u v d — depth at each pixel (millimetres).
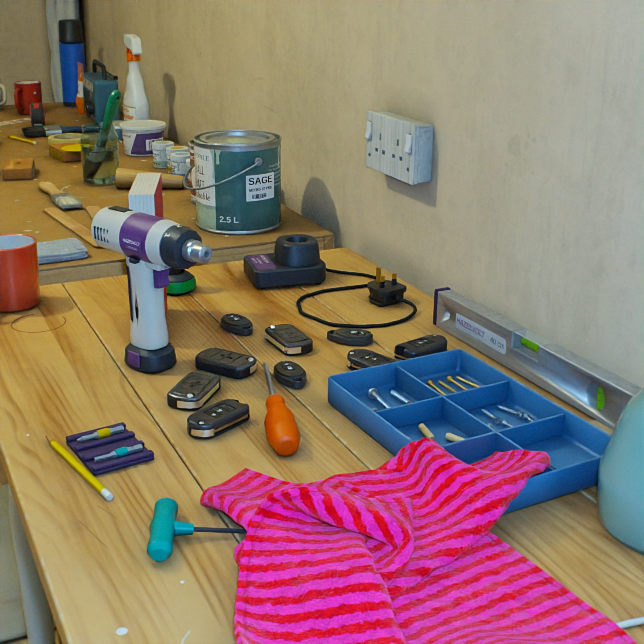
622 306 1109
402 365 1135
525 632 717
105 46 3148
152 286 1139
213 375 1128
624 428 830
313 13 1726
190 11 2332
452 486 864
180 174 2086
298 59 1811
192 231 1090
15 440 1006
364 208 1655
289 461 973
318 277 1480
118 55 3012
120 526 859
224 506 853
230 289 1462
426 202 1468
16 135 2591
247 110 2084
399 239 1560
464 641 688
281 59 1882
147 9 2657
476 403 1081
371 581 723
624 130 1065
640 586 785
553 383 1116
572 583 788
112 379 1152
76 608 750
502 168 1281
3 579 2003
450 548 801
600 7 1070
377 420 1001
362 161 1637
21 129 2678
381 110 1553
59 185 2047
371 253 1656
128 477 939
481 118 1307
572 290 1186
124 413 1068
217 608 753
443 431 1031
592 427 983
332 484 886
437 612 745
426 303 1415
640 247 1069
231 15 2090
